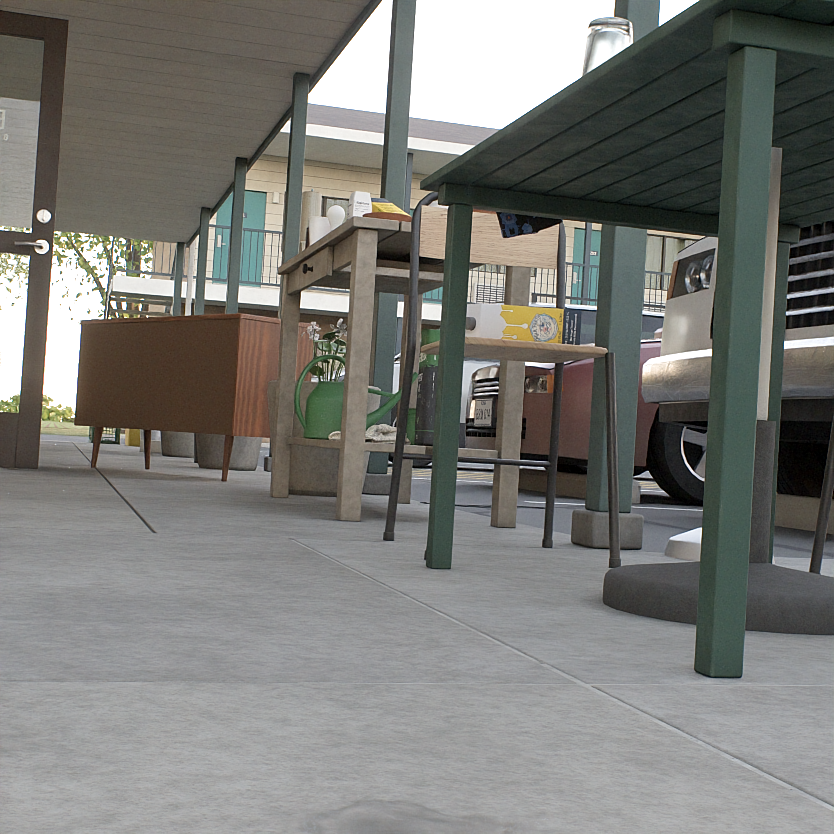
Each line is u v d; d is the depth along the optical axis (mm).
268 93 8435
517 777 896
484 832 763
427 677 1258
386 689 1185
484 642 1506
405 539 3031
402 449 2941
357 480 3575
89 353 6501
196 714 1032
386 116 5533
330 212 4202
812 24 1392
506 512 3700
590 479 3197
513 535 3404
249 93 8464
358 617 1653
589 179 2264
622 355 3156
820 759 1008
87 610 1568
